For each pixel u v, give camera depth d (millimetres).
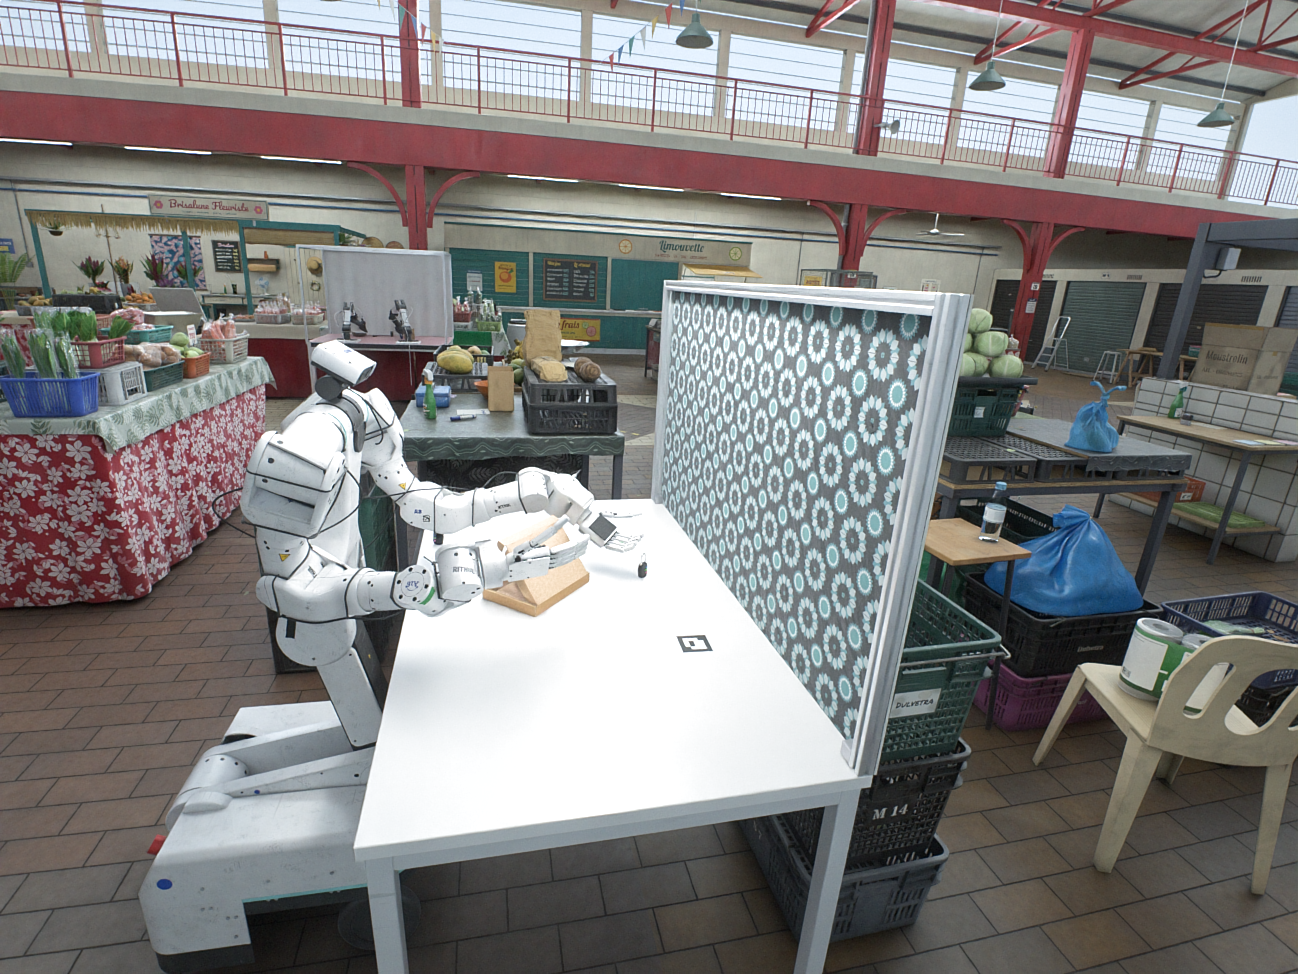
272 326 7312
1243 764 1664
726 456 1657
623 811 946
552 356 3168
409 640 1355
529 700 1184
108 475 2756
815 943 1161
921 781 1465
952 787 1483
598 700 1195
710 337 1754
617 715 1156
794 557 1299
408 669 1256
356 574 1243
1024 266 14341
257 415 4544
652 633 1433
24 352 7096
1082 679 2047
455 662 1287
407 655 1302
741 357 1545
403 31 10332
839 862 1105
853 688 1095
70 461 2698
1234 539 4397
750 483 1509
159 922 1332
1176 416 4660
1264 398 4200
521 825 912
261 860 1339
